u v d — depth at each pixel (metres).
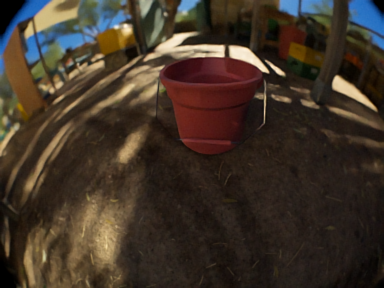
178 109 0.370
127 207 0.357
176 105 0.366
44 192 0.361
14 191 0.316
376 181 0.275
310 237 0.253
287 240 0.265
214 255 0.270
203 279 0.230
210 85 0.252
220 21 4.476
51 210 0.312
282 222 0.301
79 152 0.519
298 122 0.567
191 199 0.372
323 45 1.970
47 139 0.645
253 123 0.567
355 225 0.213
